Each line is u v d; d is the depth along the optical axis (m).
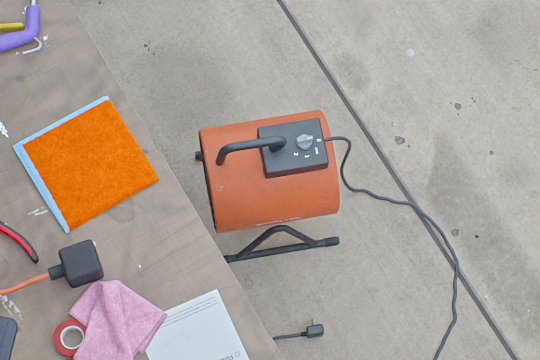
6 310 2.169
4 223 2.205
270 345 2.160
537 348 3.063
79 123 2.271
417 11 3.343
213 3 3.338
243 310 2.178
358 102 3.257
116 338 2.139
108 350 2.142
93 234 2.215
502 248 3.141
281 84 3.269
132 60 3.281
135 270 2.196
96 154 2.253
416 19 3.336
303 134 2.839
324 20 3.329
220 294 2.186
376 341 3.060
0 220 2.206
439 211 3.168
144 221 2.225
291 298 3.089
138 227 2.221
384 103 3.258
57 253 2.203
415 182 3.191
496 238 3.149
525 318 3.086
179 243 2.213
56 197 2.226
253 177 2.857
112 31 3.306
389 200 3.167
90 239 2.159
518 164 3.213
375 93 3.266
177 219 2.227
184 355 2.150
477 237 3.149
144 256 2.205
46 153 2.252
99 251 2.206
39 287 2.183
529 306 3.096
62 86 2.303
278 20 3.326
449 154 3.217
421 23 3.332
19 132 2.273
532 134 3.239
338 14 3.336
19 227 2.217
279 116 2.968
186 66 3.279
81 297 2.168
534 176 3.203
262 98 3.255
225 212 2.876
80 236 2.214
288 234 3.141
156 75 3.269
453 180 3.195
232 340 2.160
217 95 3.255
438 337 3.066
